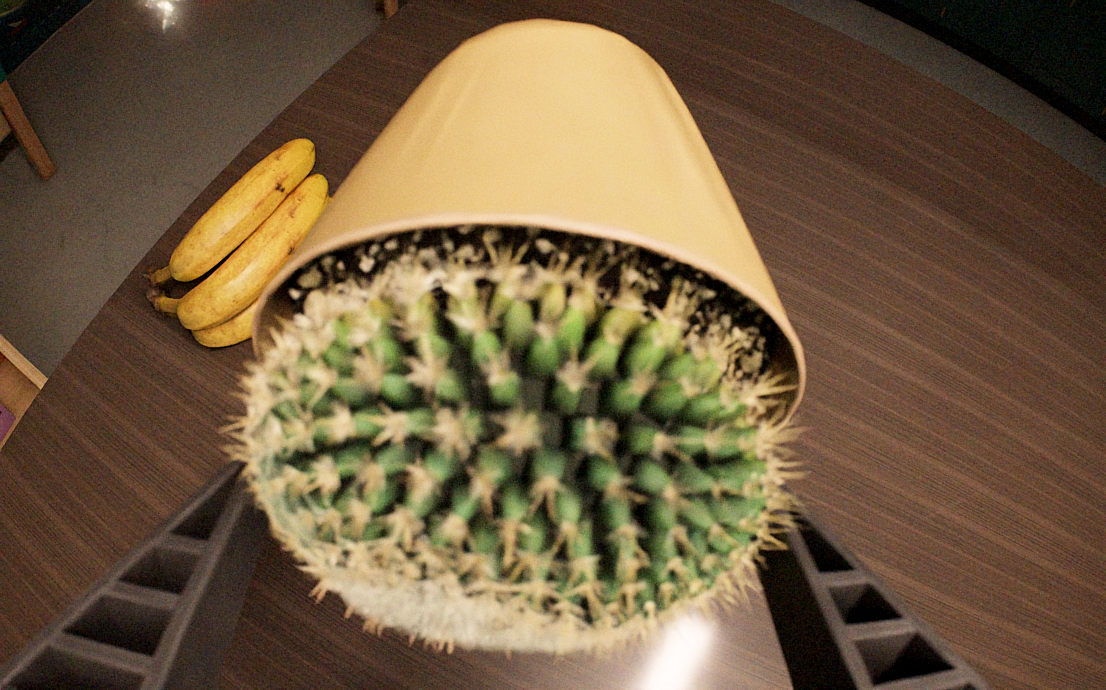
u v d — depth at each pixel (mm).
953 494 463
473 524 68
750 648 407
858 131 655
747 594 425
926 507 458
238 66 1880
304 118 617
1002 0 1892
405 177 76
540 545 66
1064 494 464
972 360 524
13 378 928
